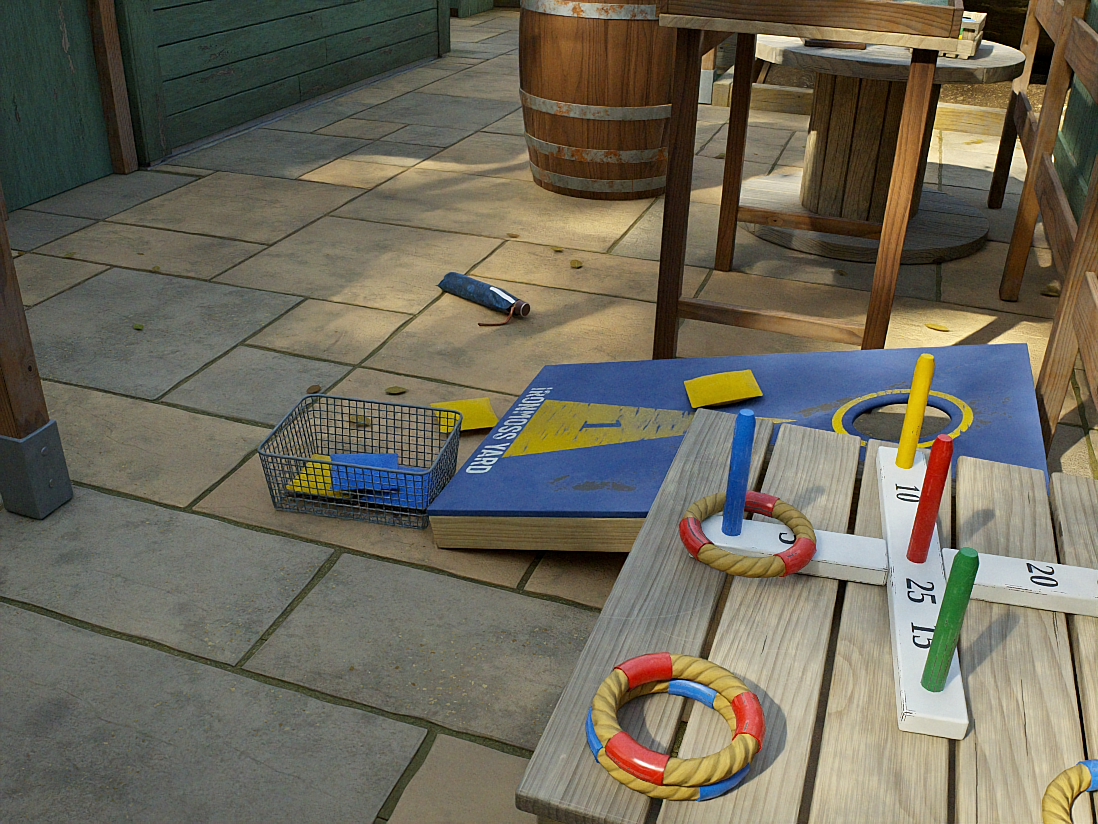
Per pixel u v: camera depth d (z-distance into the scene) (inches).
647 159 128.54
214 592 60.14
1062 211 80.32
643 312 99.19
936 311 101.67
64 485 67.28
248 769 48.53
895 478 40.30
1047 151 97.14
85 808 46.11
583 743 28.84
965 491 41.10
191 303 98.31
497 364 88.35
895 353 71.10
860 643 32.88
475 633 57.73
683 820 26.57
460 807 47.00
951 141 167.54
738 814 26.78
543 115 127.94
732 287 105.69
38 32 120.41
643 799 27.14
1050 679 31.50
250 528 66.27
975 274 111.64
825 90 117.18
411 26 205.26
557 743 28.81
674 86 75.31
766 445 44.07
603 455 65.47
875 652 32.52
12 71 117.89
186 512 67.63
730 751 26.81
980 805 27.12
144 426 77.16
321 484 68.45
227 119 154.48
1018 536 38.38
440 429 76.52
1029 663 32.14
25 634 56.30
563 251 113.90
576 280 106.20
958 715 28.97
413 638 57.17
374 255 111.33
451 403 79.18
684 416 68.40
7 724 50.36
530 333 94.23
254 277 104.75
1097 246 66.70
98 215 121.46
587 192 130.73
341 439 76.40
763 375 71.97
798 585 35.49
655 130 126.70
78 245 111.90
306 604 59.46
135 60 132.66
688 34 73.31
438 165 144.13
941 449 33.25
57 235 114.71
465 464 68.10
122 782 47.56
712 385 69.05
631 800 27.10
